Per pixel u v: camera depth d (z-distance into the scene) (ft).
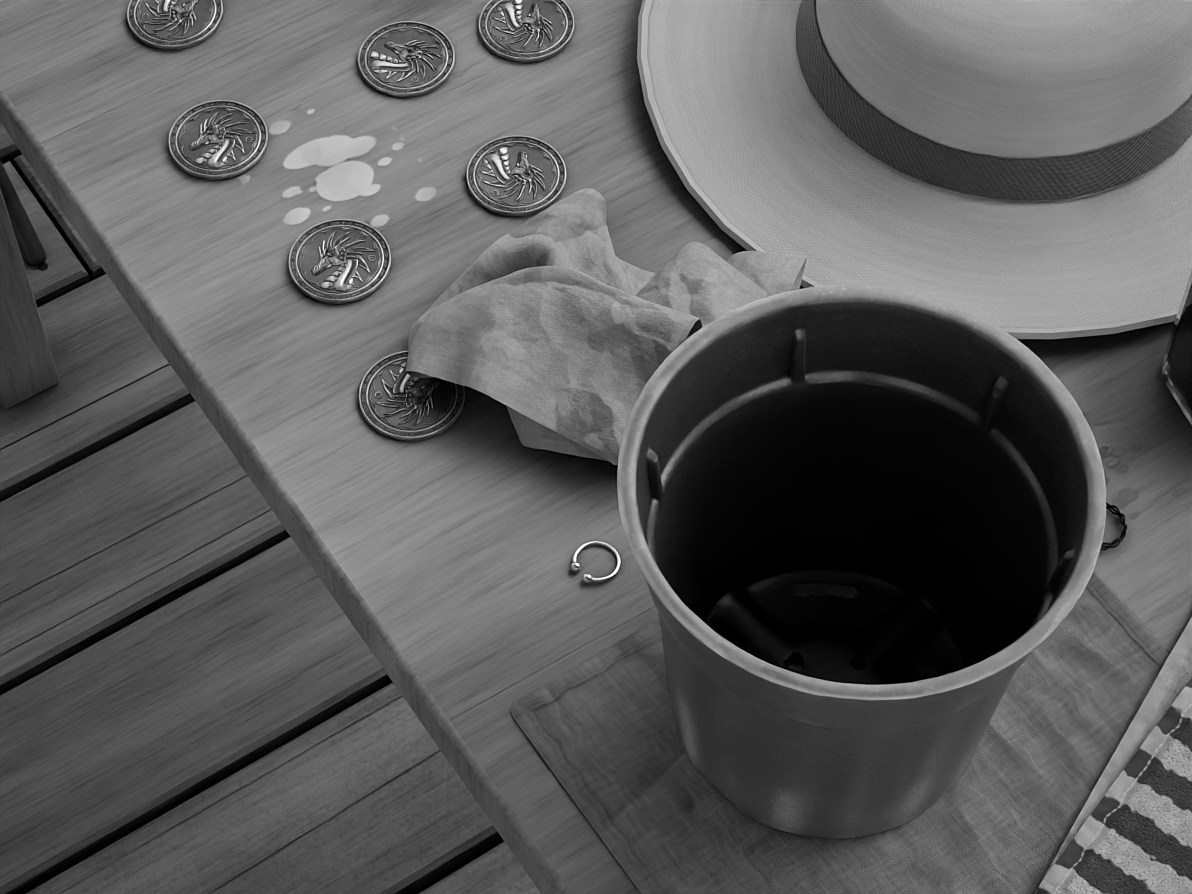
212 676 5.917
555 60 3.830
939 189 3.621
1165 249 3.578
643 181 3.700
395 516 3.383
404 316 3.566
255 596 6.036
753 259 3.475
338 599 3.389
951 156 3.571
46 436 6.290
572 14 3.869
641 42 3.783
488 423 3.465
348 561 3.344
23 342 6.170
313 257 3.613
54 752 5.808
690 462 2.995
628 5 3.892
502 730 3.206
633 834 3.123
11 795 5.749
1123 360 3.522
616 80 3.808
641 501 2.849
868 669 3.222
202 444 6.277
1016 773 3.168
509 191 3.679
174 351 3.549
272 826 5.707
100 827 5.705
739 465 3.094
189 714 5.862
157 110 3.777
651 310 3.335
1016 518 2.994
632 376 3.348
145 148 3.736
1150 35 3.458
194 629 5.986
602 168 3.714
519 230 3.521
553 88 3.799
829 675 3.217
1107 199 3.617
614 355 3.352
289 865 5.655
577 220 3.495
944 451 3.059
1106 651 3.264
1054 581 2.833
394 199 3.682
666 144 3.690
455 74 3.815
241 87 3.801
